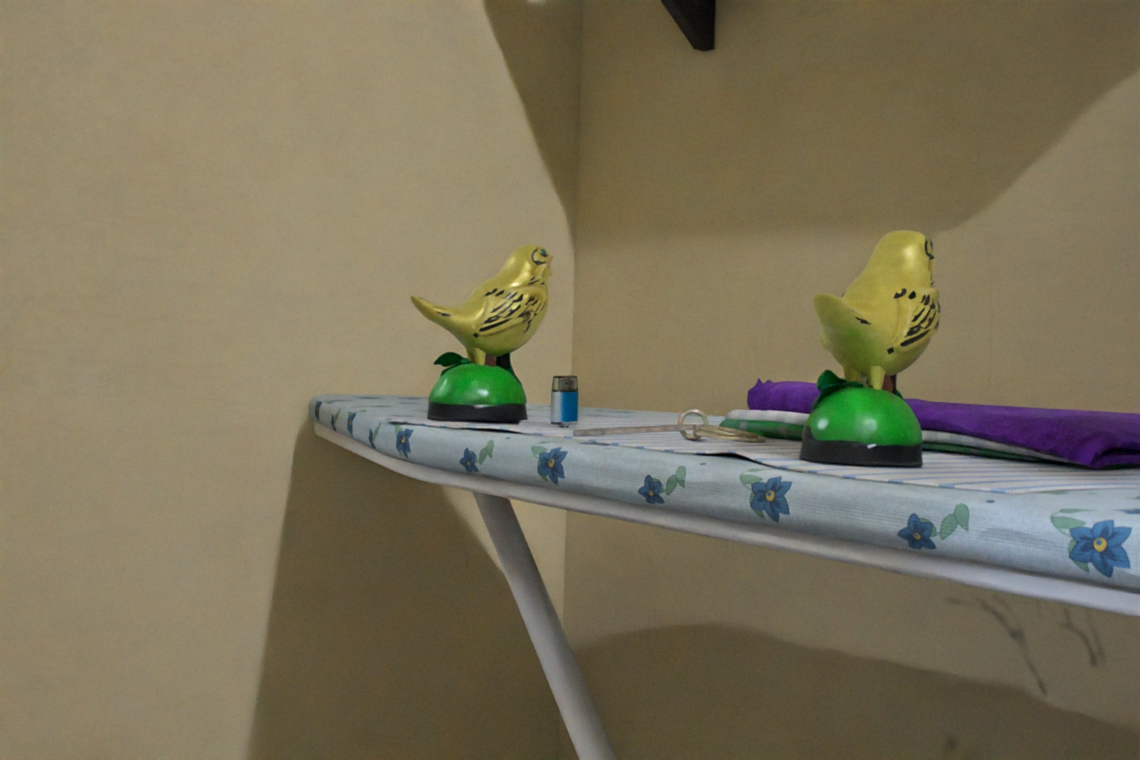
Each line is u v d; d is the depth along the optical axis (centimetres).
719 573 128.4
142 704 122.1
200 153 123.2
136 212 120.2
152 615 122.4
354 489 133.1
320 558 131.3
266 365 127.6
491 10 139.6
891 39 113.1
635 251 138.6
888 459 65.5
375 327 133.7
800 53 121.1
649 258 136.9
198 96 122.9
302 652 130.6
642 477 68.7
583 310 145.2
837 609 116.9
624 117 140.2
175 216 122.2
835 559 60.0
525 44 142.0
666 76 135.2
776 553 122.7
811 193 119.9
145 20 120.0
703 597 130.1
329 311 130.9
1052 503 52.8
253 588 127.6
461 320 89.5
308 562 130.6
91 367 118.5
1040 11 101.8
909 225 111.4
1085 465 69.3
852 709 115.4
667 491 67.2
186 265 122.9
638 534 137.7
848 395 66.7
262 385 127.4
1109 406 97.1
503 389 89.7
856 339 66.2
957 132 107.8
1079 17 99.2
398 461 91.3
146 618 122.1
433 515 138.0
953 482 58.6
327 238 130.5
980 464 69.7
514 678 144.2
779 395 85.7
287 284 128.4
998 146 104.7
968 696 106.2
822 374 67.2
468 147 138.7
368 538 134.1
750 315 125.7
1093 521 49.4
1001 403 104.3
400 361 135.3
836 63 117.8
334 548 132.1
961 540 53.6
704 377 130.4
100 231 118.5
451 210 137.9
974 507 53.4
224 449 125.6
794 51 121.7
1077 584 50.5
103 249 118.7
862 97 115.5
